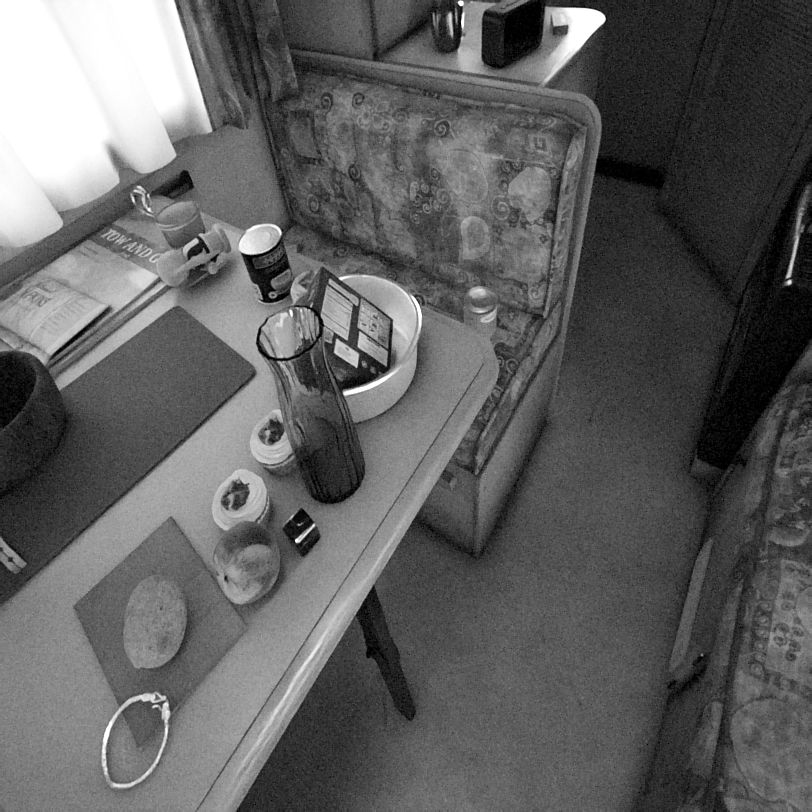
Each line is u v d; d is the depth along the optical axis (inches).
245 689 18.02
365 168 44.76
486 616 45.75
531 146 34.87
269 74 43.74
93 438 26.18
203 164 46.84
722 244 67.63
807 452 31.92
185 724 17.55
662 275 71.70
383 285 27.69
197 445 25.29
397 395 24.97
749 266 62.56
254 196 53.13
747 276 63.12
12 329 32.08
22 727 18.16
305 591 20.01
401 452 23.62
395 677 32.36
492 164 36.91
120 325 32.16
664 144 80.49
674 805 27.85
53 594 21.17
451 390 25.62
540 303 42.65
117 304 33.02
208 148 46.75
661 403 58.03
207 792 16.28
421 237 45.80
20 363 26.55
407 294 26.41
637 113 80.22
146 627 17.48
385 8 42.88
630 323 66.53
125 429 26.32
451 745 39.96
